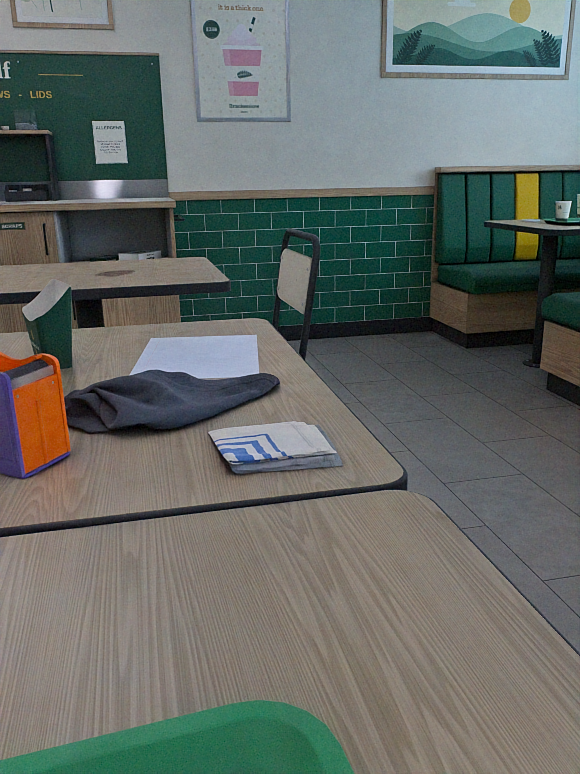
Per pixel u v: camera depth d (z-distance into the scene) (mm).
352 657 380
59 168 3737
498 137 4260
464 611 418
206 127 3863
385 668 371
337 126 4022
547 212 4337
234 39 3759
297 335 4336
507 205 4271
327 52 3889
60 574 464
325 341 4304
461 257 4271
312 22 3826
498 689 354
